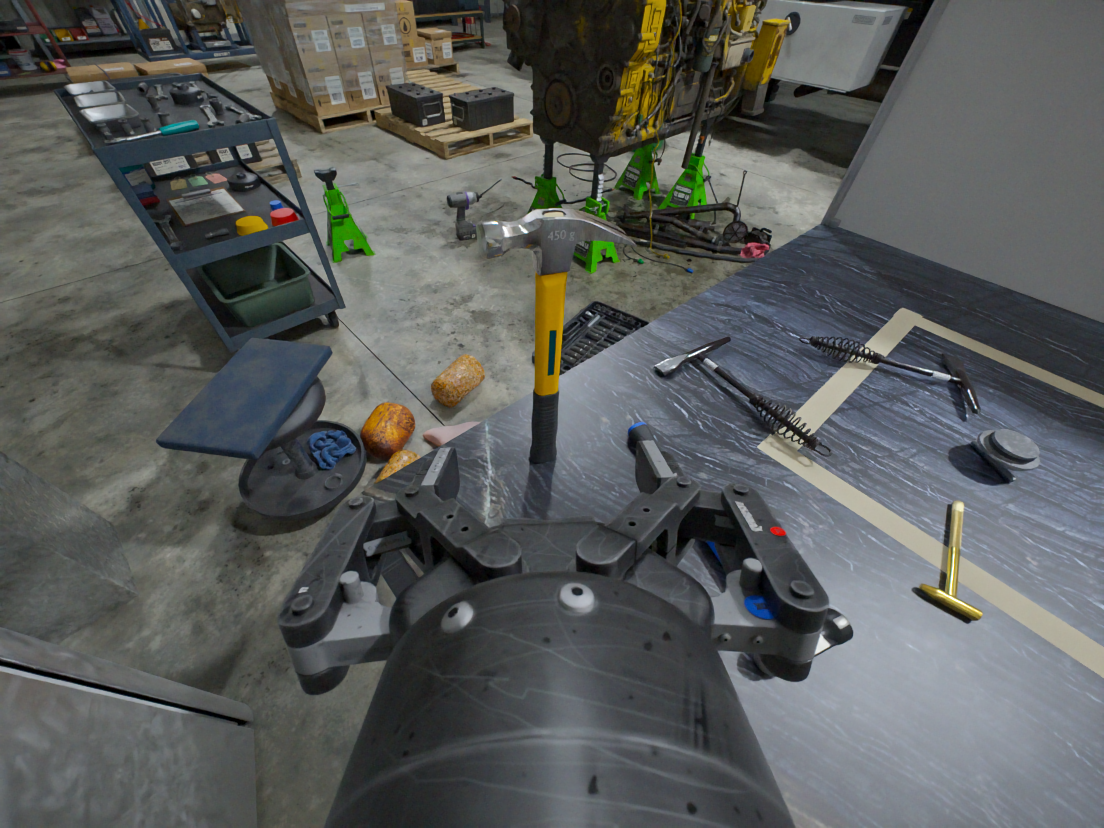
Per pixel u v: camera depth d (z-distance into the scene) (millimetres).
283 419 1127
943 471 604
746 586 116
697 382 712
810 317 842
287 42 3726
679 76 2242
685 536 157
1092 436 653
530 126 4080
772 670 111
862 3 3168
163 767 735
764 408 649
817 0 3241
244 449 1036
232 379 1191
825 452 621
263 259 2028
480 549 114
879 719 409
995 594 491
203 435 1060
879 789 376
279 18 3615
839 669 437
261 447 1059
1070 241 834
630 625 70
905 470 603
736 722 65
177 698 823
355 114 4413
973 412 661
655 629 72
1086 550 529
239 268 1983
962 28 808
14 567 1006
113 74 3573
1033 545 532
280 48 3885
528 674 60
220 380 1187
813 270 961
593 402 676
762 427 650
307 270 1881
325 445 1491
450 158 3729
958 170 901
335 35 3761
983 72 815
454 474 194
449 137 3697
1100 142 755
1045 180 821
